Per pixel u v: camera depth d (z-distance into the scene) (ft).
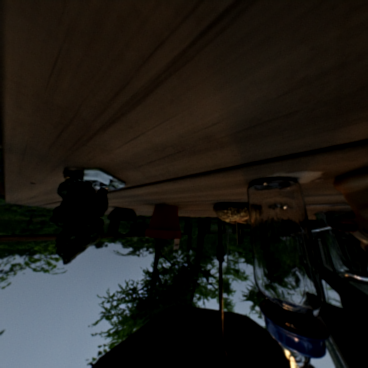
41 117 0.254
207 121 0.234
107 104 0.214
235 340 5.115
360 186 0.363
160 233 1.124
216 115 0.220
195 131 0.261
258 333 5.231
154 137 0.288
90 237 0.472
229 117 0.222
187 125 0.247
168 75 0.166
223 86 0.174
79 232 0.455
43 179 0.698
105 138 0.305
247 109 0.205
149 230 1.169
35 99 0.215
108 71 0.167
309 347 0.305
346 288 12.189
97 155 0.389
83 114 0.239
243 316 6.110
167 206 1.263
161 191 0.764
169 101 0.201
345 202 0.700
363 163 0.327
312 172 0.384
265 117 0.217
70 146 0.351
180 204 1.188
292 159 0.344
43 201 1.848
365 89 0.165
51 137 0.317
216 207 0.969
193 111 0.216
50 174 0.604
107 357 3.843
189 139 0.286
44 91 0.200
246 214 0.904
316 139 0.258
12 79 0.186
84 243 0.457
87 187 0.493
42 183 0.789
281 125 0.230
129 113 0.229
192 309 6.262
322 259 17.534
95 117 0.244
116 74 0.169
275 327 0.348
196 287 27.857
